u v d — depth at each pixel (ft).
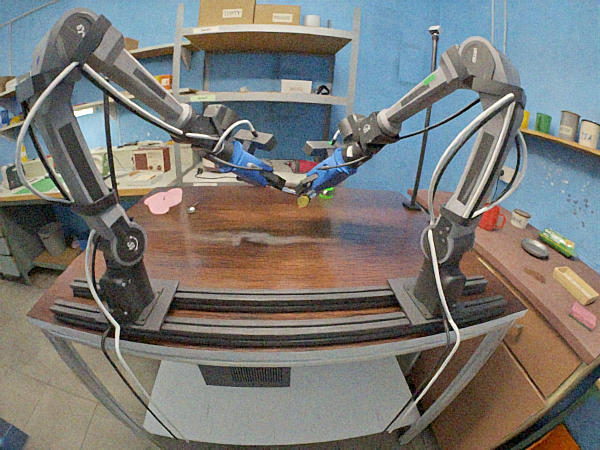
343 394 2.963
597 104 1.650
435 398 2.836
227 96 3.601
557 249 2.288
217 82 5.097
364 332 1.247
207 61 4.818
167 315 1.306
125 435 2.340
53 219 5.647
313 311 1.474
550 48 2.127
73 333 1.036
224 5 3.213
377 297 1.489
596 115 1.707
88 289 1.247
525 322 1.688
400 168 6.495
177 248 1.963
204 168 4.690
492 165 0.863
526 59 2.670
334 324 1.272
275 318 1.400
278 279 1.730
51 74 0.472
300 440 2.333
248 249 2.048
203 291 1.404
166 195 3.017
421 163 2.901
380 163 6.383
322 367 3.375
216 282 1.638
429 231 1.230
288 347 1.219
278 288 1.645
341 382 3.144
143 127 5.264
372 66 5.278
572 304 1.419
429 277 1.304
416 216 2.934
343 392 2.993
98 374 3.124
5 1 2.372
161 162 4.456
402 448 2.677
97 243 0.946
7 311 3.384
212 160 1.612
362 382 3.141
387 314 1.334
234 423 2.451
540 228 2.921
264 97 3.683
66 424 2.051
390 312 1.483
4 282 4.134
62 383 2.645
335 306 1.478
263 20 3.433
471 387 2.208
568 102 2.115
